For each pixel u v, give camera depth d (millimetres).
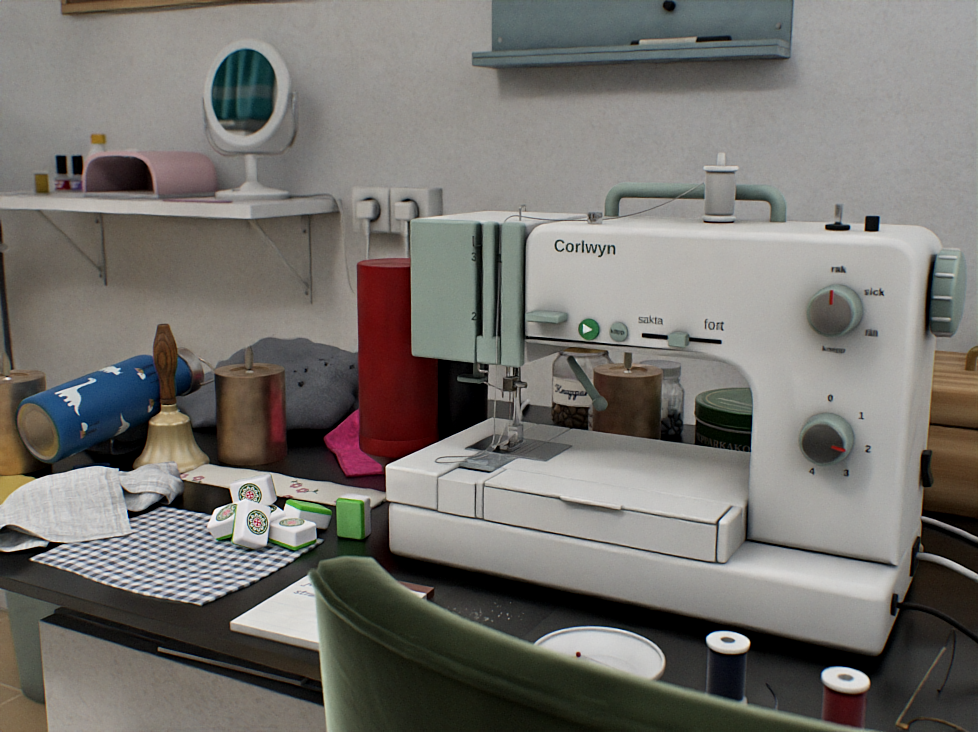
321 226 1920
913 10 1407
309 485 1133
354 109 1845
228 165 1998
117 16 2067
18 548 954
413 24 1763
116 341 2217
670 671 739
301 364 1465
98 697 986
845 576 758
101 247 2185
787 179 1519
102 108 2126
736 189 890
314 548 964
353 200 1821
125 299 2184
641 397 1202
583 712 462
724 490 849
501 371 1793
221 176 2011
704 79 1551
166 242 2105
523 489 854
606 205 947
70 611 1023
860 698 633
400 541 922
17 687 2188
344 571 598
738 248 788
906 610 836
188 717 933
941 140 1417
